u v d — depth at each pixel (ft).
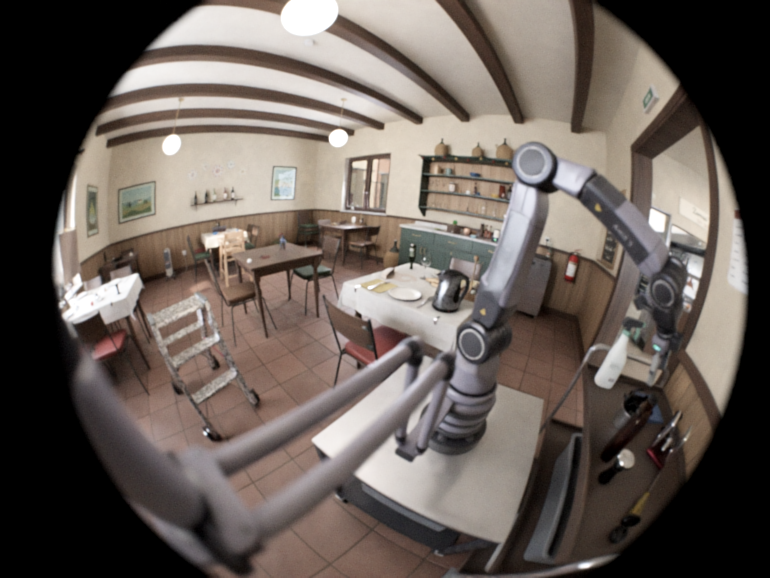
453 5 1.919
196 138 8.564
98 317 1.509
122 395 2.127
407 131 12.153
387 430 0.426
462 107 8.841
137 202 6.540
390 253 13.788
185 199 9.766
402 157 12.921
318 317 8.208
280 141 14.178
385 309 4.403
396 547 1.720
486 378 1.476
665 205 4.670
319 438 1.680
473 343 1.420
